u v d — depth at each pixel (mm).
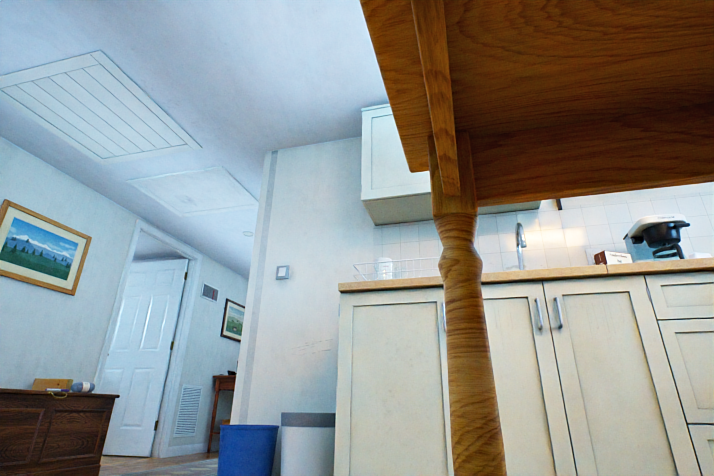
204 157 2991
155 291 4622
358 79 2270
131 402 4140
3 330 2693
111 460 3648
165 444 3953
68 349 3112
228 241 4469
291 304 2374
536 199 440
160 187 3394
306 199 2649
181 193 3483
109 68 2206
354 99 2415
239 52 2110
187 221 4010
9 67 2225
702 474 1147
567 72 387
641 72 385
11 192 2826
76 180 3317
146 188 3412
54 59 2169
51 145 2880
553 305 1427
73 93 2390
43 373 2915
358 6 1862
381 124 2318
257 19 1931
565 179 428
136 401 4131
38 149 2927
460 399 361
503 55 369
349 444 1423
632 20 335
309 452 1706
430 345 1490
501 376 1387
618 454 1219
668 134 418
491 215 2260
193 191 3448
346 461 1403
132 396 4164
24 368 2796
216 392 4702
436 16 239
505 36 351
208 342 4765
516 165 450
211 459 3808
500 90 409
